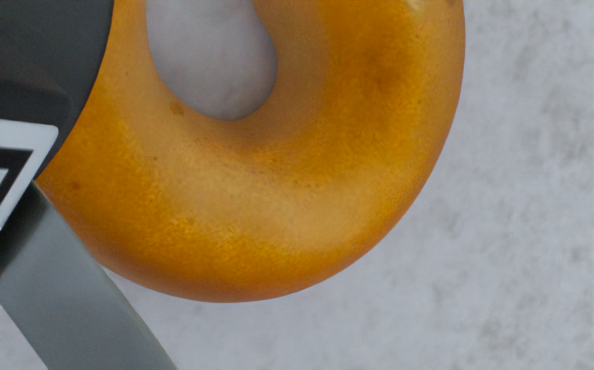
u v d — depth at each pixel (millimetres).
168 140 238
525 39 294
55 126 90
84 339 90
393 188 251
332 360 293
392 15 244
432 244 296
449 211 296
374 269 292
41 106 86
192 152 242
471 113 293
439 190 294
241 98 273
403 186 252
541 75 298
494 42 292
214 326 281
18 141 86
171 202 236
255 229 243
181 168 238
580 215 309
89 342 90
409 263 295
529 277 307
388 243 292
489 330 306
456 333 303
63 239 92
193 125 248
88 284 91
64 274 92
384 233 259
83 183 233
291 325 288
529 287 308
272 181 247
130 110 232
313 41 253
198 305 279
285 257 247
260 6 261
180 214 237
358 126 249
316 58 254
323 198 247
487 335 306
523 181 302
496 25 291
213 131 253
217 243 241
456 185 296
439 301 300
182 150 240
